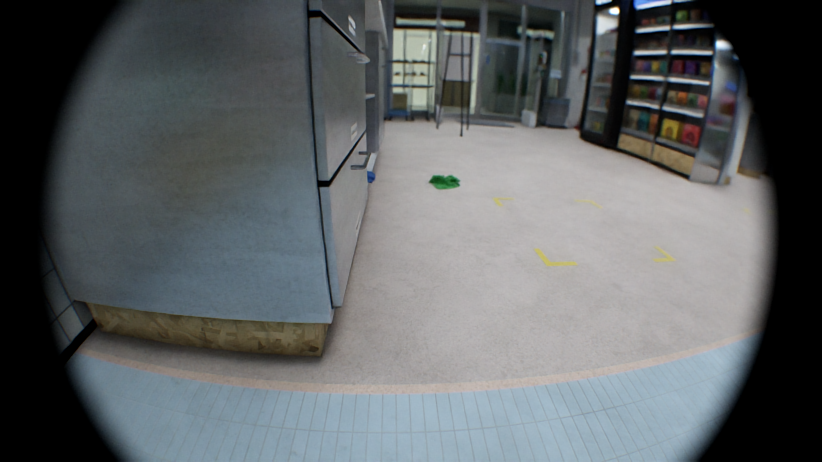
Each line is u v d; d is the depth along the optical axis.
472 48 3.443
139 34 0.317
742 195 2.007
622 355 0.604
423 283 0.868
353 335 0.677
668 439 0.401
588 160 2.616
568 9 4.430
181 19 0.318
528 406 0.511
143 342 0.588
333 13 0.421
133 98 0.357
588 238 1.148
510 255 1.020
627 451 0.401
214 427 0.441
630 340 0.644
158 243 0.464
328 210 0.475
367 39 1.568
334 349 0.636
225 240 0.467
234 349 0.605
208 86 0.363
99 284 0.501
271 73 0.363
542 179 1.916
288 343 0.597
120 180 0.410
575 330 0.689
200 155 0.404
